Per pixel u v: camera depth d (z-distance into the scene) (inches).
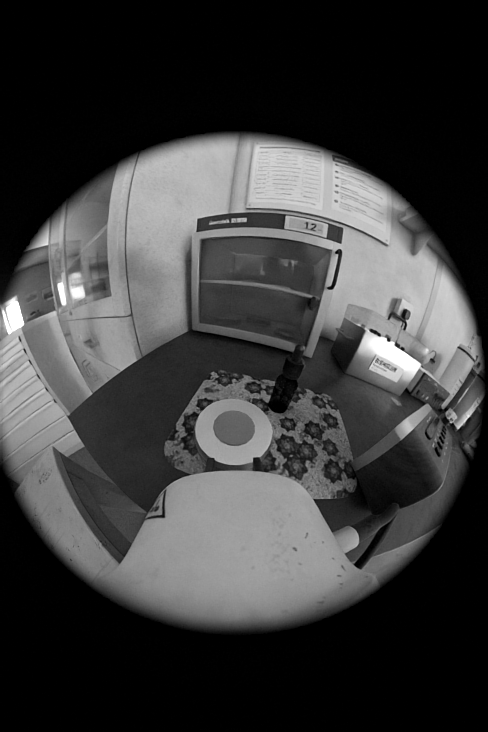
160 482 3.93
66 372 24.03
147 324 11.03
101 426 5.03
